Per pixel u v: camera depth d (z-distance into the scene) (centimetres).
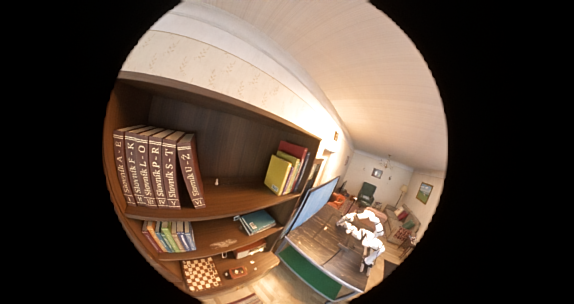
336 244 85.7
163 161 17.5
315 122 106.0
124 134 8.1
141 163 12.6
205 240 35.2
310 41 36.4
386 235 122.9
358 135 191.9
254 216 65.6
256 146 65.4
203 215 25.1
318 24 23.8
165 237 16.5
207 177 48.8
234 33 32.9
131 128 11.5
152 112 23.4
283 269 86.2
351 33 20.9
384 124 85.6
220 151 51.0
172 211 19.3
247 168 65.2
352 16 12.3
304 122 92.9
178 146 19.9
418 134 48.2
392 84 32.6
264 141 68.4
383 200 285.4
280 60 56.2
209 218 26.0
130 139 9.8
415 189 140.7
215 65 36.2
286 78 66.0
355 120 123.3
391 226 124.9
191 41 22.9
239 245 41.2
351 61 38.0
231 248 37.3
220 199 36.9
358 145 316.9
